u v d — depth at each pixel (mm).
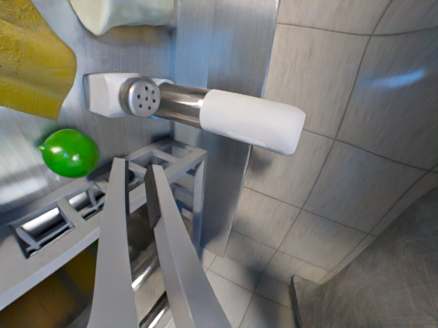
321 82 280
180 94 204
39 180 150
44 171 153
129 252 191
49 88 128
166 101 212
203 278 50
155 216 64
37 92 124
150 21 174
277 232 480
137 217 239
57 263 107
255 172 434
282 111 159
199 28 284
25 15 108
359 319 283
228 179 469
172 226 62
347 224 360
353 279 344
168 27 238
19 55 94
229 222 541
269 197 444
